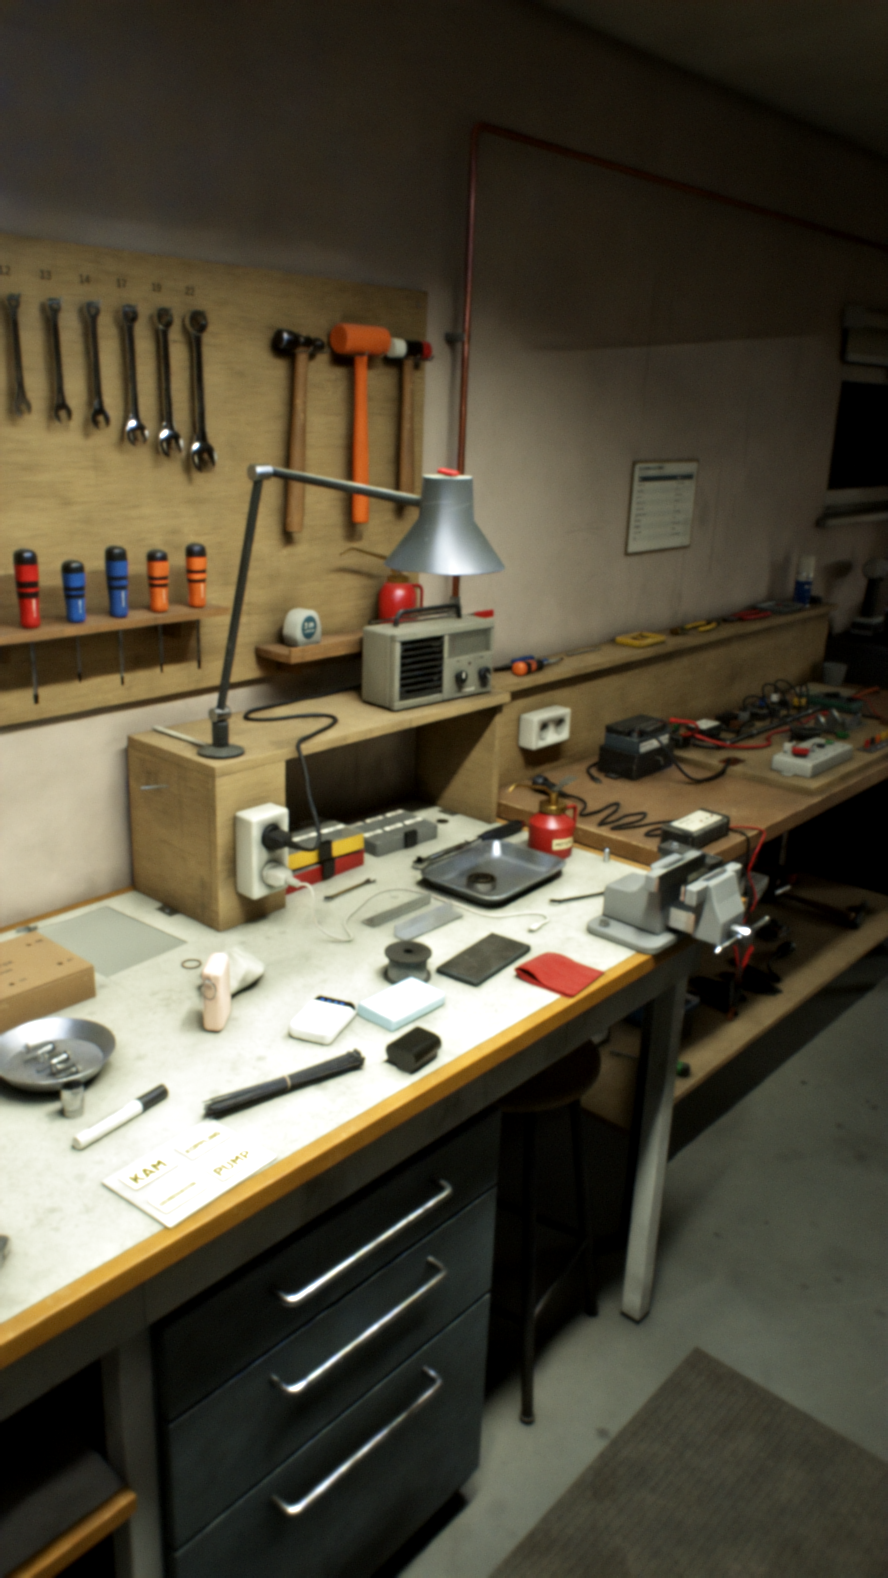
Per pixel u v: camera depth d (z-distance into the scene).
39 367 1.602
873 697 3.448
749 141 2.816
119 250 1.649
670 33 2.315
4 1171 1.233
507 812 2.426
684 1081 2.607
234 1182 1.222
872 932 3.395
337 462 2.051
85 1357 1.153
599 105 2.372
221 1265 1.272
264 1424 1.399
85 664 1.768
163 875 1.864
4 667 1.670
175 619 1.769
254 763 1.763
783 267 3.082
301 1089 1.397
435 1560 1.787
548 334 2.425
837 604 3.572
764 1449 1.994
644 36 2.340
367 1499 1.618
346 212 1.955
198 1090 1.388
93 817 1.866
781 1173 2.723
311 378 1.962
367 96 1.930
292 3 1.782
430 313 2.157
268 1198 1.234
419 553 1.365
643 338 2.683
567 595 2.702
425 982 1.658
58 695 1.746
